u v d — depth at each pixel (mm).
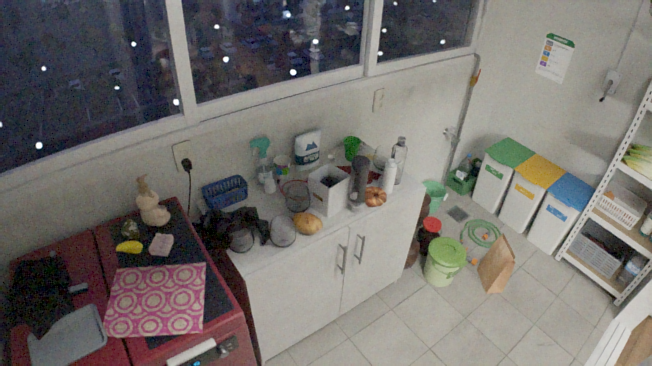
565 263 2206
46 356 782
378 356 1723
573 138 2201
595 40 1855
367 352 1740
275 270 1253
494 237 2392
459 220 2522
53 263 991
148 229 1177
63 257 1014
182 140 1296
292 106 1518
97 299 945
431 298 2003
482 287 2064
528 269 2171
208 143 1372
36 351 784
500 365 1670
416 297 2008
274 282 1290
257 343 1490
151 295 967
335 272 1522
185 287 998
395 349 1754
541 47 2171
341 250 1451
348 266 1563
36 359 763
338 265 1484
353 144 1737
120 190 1240
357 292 1775
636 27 1625
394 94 1881
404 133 2127
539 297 1998
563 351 1708
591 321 1844
